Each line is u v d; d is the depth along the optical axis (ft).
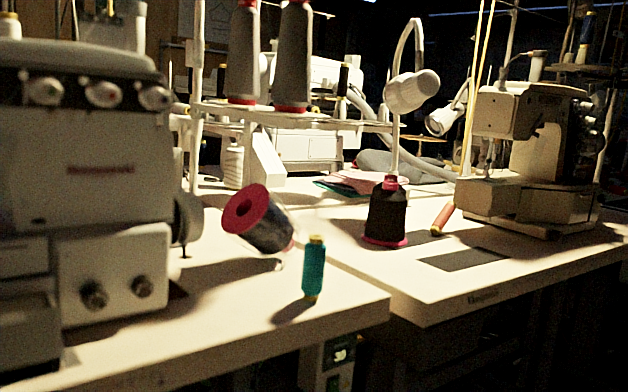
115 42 1.753
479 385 5.696
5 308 1.543
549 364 5.156
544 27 22.525
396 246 3.043
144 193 1.824
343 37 24.150
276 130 4.637
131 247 1.773
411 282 2.490
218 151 10.516
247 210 2.502
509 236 3.583
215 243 2.787
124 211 1.793
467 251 3.106
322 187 4.647
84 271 1.689
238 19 2.662
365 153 5.619
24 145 1.553
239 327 1.863
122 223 1.797
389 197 3.022
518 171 4.042
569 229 3.740
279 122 2.517
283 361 2.567
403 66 29.925
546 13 22.445
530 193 3.623
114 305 1.780
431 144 27.538
